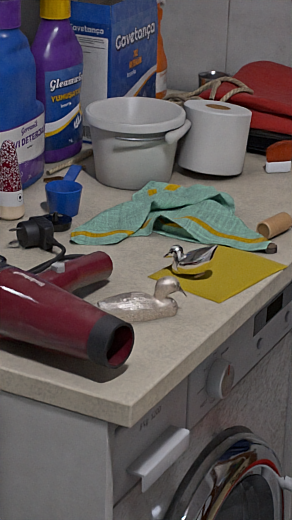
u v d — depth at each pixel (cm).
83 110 221.0
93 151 204.5
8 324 148.3
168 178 205.2
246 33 246.4
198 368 167.6
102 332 142.3
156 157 200.4
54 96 208.6
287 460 209.7
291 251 181.5
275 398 199.6
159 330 157.3
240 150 207.1
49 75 206.5
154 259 177.4
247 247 181.8
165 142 200.1
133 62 223.6
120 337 146.7
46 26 206.5
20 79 192.9
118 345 146.7
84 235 183.6
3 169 186.5
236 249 181.2
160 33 240.0
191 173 210.6
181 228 184.8
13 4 190.9
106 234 184.3
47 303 146.3
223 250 180.7
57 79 207.5
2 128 192.5
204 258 168.8
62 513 150.7
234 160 206.8
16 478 152.3
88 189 202.2
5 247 179.8
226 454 176.9
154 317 159.8
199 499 170.4
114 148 199.3
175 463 168.4
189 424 168.9
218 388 170.4
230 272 173.8
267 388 195.2
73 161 212.4
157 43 239.2
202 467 174.1
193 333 156.8
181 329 157.8
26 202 196.1
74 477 148.0
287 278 178.0
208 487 171.8
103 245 181.5
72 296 147.4
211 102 211.6
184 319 160.4
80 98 220.5
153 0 227.1
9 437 150.7
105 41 214.8
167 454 157.3
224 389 171.7
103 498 147.0
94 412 143.2
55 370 147.1
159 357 150.8
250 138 221.6
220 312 162.5
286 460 209.8
